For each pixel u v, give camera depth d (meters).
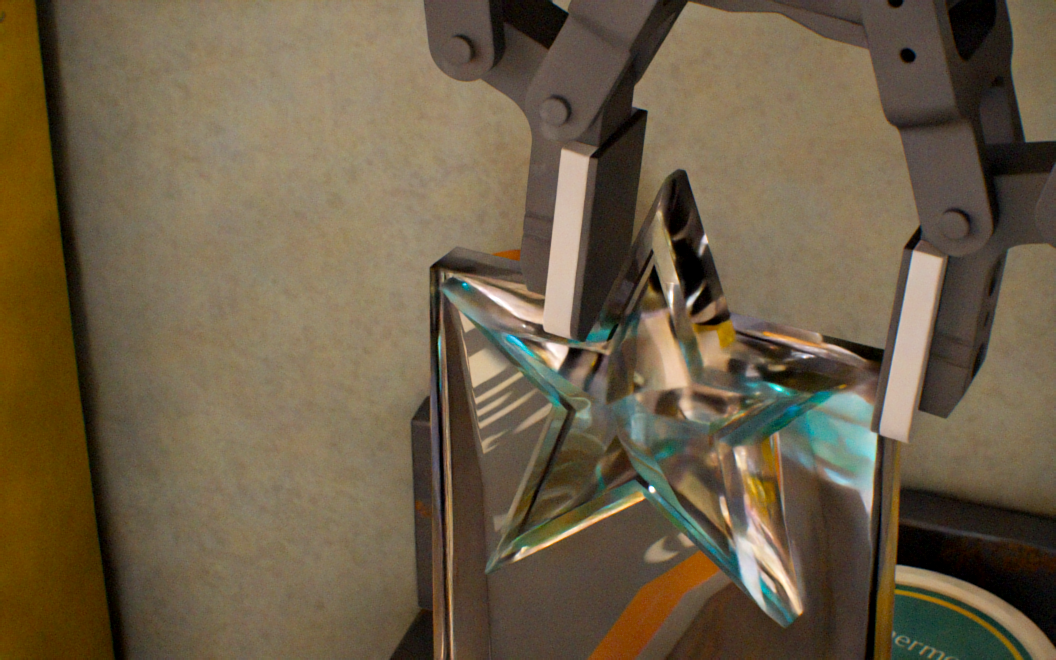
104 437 1.033
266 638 1.063
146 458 1.031
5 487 0.954
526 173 0.895
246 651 1.071
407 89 0.893
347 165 0.919
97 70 0.935
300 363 0.976
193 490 1.032
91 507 1.028
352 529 1.013
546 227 0.443
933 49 0.387
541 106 0.425
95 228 0.976
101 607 1.054
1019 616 0.838
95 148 0.955
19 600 0.981
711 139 0.862
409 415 0.971
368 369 0.966
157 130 0.940
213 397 1.001
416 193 0.915
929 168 0.401
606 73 0.418
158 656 1.092
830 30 0.400
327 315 0.959
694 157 0.868
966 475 0.899
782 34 0.831
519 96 0.433
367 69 0.894
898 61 0.390
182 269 0.972
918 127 0.398
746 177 0.865
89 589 1.040
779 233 0.872
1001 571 0.889
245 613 1.059
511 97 0.434
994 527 0.888
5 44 0.891
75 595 1.029
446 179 0.908
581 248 0.437
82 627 1.040
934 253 0.410
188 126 0.934
